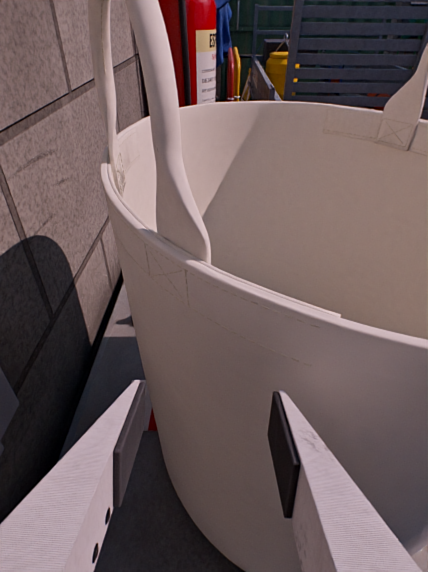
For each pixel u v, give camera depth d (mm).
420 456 136
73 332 480
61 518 68
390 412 123
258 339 129
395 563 64
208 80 860
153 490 369
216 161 377
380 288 388
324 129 356
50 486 75
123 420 97
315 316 110
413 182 325
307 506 80
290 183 398
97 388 466
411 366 107
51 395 420
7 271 327
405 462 140
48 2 392
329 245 416
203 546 331
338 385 123
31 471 378
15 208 338
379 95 3258
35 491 73
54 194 416
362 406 125
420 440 129
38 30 372
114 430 93
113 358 506
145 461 392
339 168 369
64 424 458
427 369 106
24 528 65
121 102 683
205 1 768
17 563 59
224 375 156
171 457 302
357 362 113
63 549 62
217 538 305
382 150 336
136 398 109
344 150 358
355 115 336
